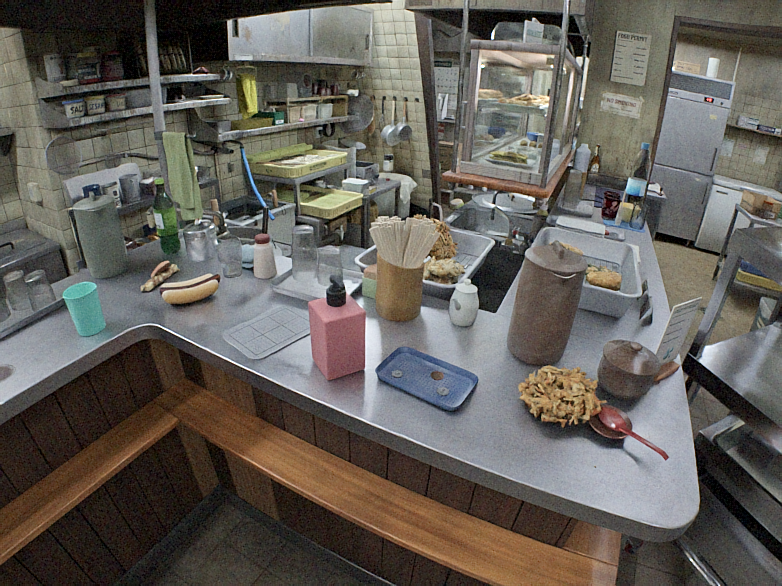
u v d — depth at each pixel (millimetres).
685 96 3610
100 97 1471
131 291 982
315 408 692
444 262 1096
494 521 803
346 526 1102
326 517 1134
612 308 930
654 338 870
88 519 933
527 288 736
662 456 543
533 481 544
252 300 966
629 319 943
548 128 1271
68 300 751
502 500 766
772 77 3515
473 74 1309
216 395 1121
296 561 1290
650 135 2162
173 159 1164
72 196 1653
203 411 1062
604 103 2214
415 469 845
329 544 1212
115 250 1032
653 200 2715
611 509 495
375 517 818
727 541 876
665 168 4011
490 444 606
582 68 2070
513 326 792
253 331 847
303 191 2995
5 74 1478
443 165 5067
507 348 830
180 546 1288
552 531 738
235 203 2633
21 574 768
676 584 1154
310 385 714
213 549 1298
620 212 1580
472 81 1320
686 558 892
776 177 3879
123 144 1879
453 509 838
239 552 1301
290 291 974
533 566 714
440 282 1052
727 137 4014
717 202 3879
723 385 796
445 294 1005
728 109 3438
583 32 1896
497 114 1674
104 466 863
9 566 742
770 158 3840
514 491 557
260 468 918
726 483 910
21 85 1432
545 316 726
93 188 1587
